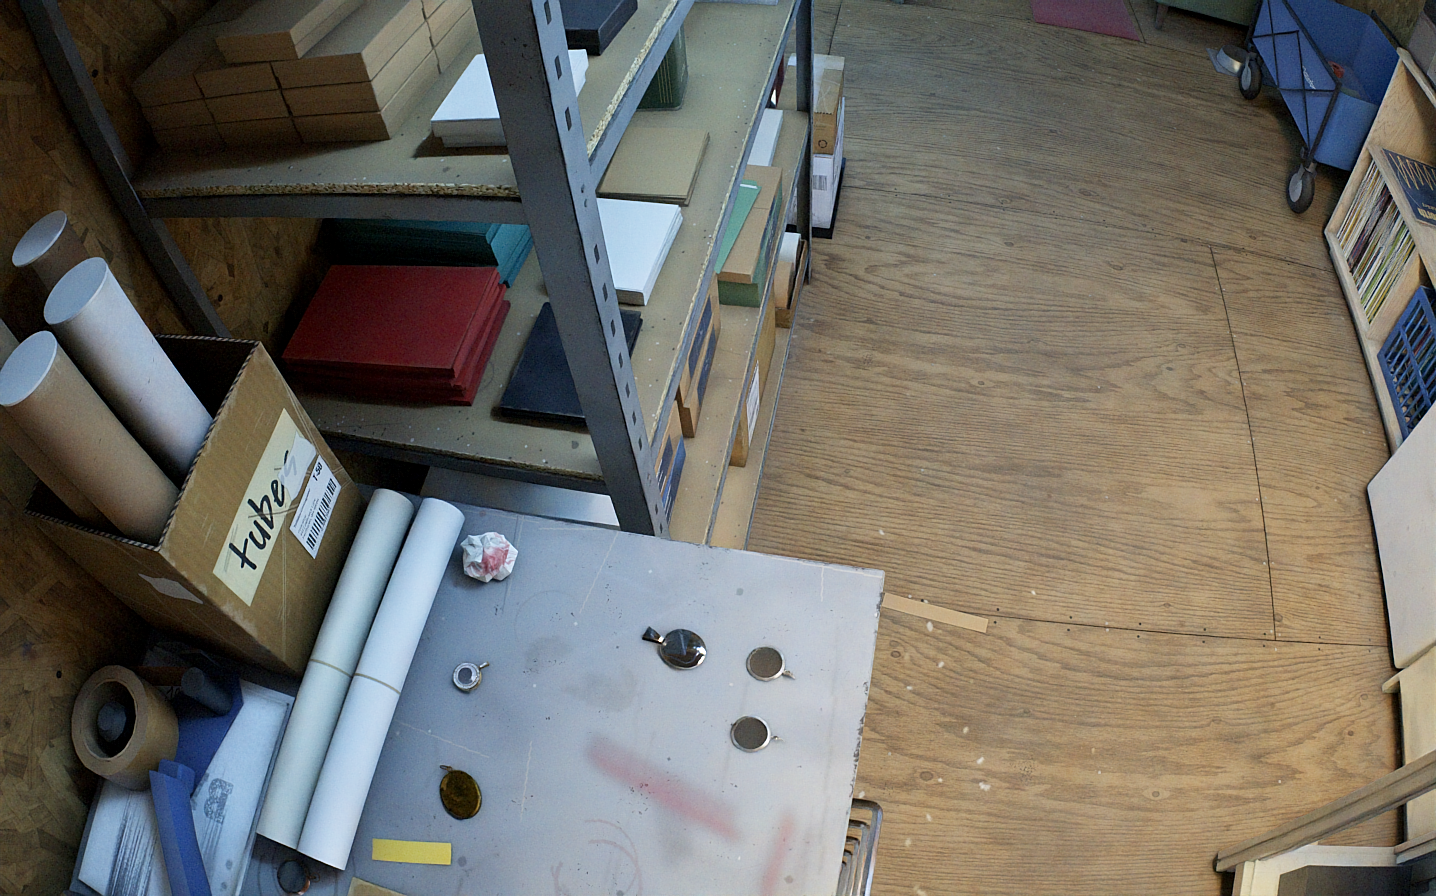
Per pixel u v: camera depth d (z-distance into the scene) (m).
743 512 1.656
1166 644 1.574
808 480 1.834
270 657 0.624
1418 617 1.381
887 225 2.287
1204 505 1.754
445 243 0.904
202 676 0.599
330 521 0.699
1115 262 2.196
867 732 1.515
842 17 2.992
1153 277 2.163
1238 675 1.519
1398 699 1.432
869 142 2.509
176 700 0.636
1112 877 1.314
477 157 0.554
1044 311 2.095
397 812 0.602
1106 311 2.092
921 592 1.675
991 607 1.648
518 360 0.894
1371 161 1.925
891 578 1.696
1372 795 0.870
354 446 0.859
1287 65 2.284
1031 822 1.393
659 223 0.972
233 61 0.529
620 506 0.838
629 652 0.685
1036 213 2.312
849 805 0.607
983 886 1.331
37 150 0.486
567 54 0.474
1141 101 2.676
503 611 0.708
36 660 0.538
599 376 0.672
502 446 0.831
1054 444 1.864
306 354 0.837
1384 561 1.567
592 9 0.622
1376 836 1.267
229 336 0.789
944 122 2.571
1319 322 2.066
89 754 0.547
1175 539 1.710
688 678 0.671
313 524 0.668
